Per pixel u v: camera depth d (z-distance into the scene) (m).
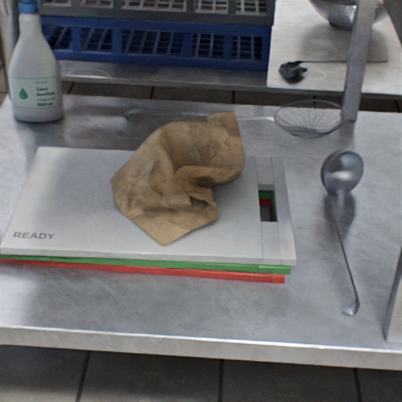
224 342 0.965
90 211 1.121
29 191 1.158
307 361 0.975
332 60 1.716
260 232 1.094
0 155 1.311
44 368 1.143
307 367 1.164
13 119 1.417
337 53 1.749
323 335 0.978
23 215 1.107
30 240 1.059
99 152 1.260
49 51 1.356
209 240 1.074
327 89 1.592
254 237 1.083
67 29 1.782
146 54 1.652
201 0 1.672
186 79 1.608
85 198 1.148
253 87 1.596
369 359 0.967
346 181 1.267
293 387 1.130
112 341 0.974
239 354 0.975
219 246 1.063
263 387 1.128
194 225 1.086
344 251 1.089
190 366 1.157
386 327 0.971
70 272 1.062
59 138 1.366
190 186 1.143
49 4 1.598
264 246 1.067
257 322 0.993
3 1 1.300
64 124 1.409
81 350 1.176
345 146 1.379
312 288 1.053
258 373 1.150
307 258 1.107
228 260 1.050
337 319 1.003
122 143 1.359
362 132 1.424
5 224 1.149
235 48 1.726
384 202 1.234
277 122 1.412
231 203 1.151
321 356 0.969
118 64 1.657
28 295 1.020
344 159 1.260
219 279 1.061
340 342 0.968
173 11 1.591
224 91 1.931
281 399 1.110
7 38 1.407
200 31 1.610
